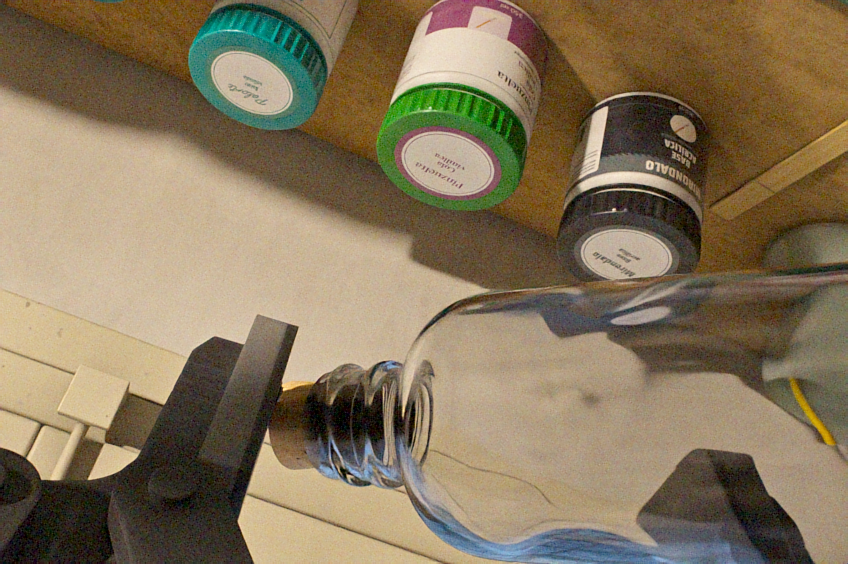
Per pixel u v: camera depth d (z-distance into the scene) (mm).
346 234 613
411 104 444
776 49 469
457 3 479
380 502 523
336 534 498
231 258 576
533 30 483
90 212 557
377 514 519
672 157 486
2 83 577
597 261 505
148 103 607
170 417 114
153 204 574
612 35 487
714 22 464
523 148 457
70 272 535
